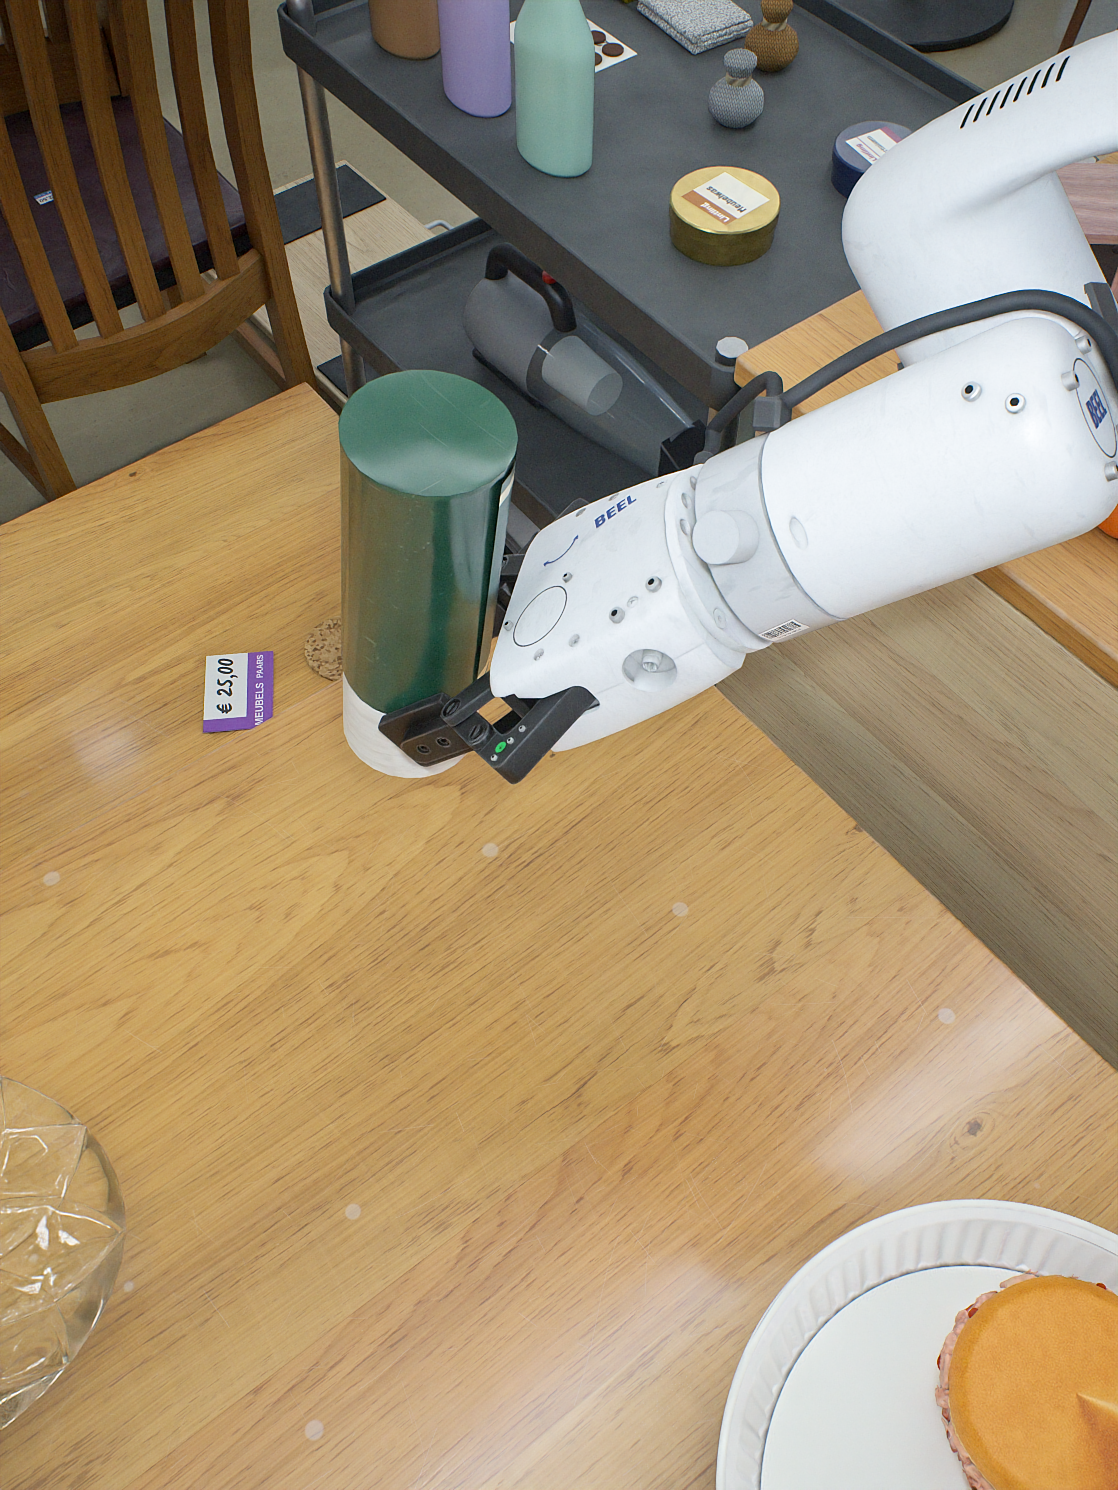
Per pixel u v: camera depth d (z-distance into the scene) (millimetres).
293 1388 738
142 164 1851
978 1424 663
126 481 1645
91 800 1394
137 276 1679
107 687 1474
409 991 865
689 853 922
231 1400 734
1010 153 453
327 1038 848
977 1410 666
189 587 1553
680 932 889
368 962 876
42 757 1423
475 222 1741
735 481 505
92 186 1823
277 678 1482
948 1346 703
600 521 579
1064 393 442
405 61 1385
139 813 938
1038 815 978
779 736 1217
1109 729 876
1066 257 492
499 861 918
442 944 884
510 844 925
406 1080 833
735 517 488
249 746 969
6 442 1918
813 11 1427
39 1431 726
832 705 1121
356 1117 820
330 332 2164
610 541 561
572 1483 713
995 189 462
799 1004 862
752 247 1198
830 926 892
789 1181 800
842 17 1401
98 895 902
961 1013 859
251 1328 754
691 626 519
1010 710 944
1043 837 987
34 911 896
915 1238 758
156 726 1446
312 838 927
